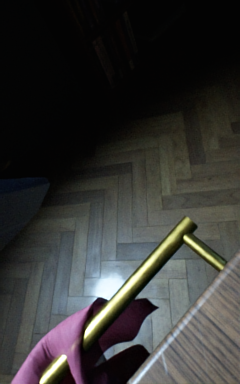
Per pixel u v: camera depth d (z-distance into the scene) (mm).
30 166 1555
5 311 1130
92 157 1423
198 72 1483
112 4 1262
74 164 1442
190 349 145
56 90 1371
